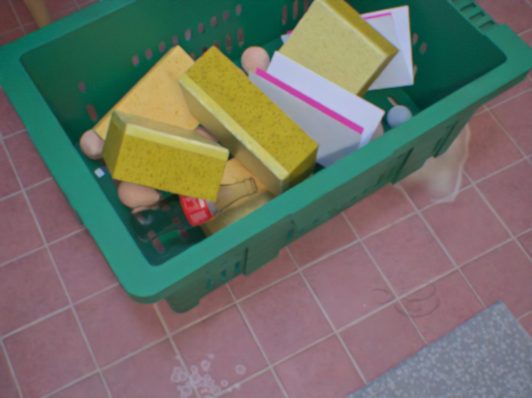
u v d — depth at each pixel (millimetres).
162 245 1013
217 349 943
